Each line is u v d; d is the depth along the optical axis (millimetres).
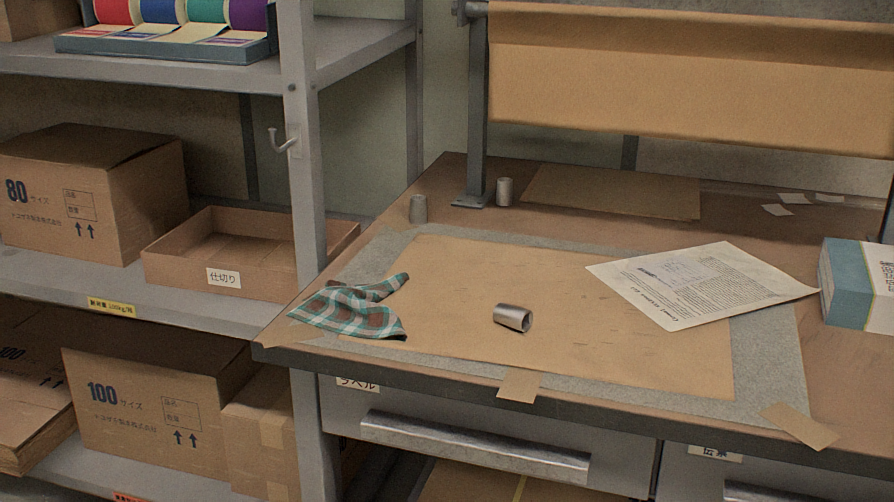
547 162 1709
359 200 1905
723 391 945
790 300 1151
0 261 1670
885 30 1048
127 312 1524
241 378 1771
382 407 1077
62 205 1632
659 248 1316
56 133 1757
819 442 859
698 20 1115
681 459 965
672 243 1335
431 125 1770
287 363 1044
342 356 1017
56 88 2051
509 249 1304
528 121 1262
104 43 1333
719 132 1178
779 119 1144
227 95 1901
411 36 1632
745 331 1072
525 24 1191
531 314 1068
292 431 1625
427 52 1705
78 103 2048
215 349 1755
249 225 1770
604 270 1234
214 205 1774
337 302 1107
